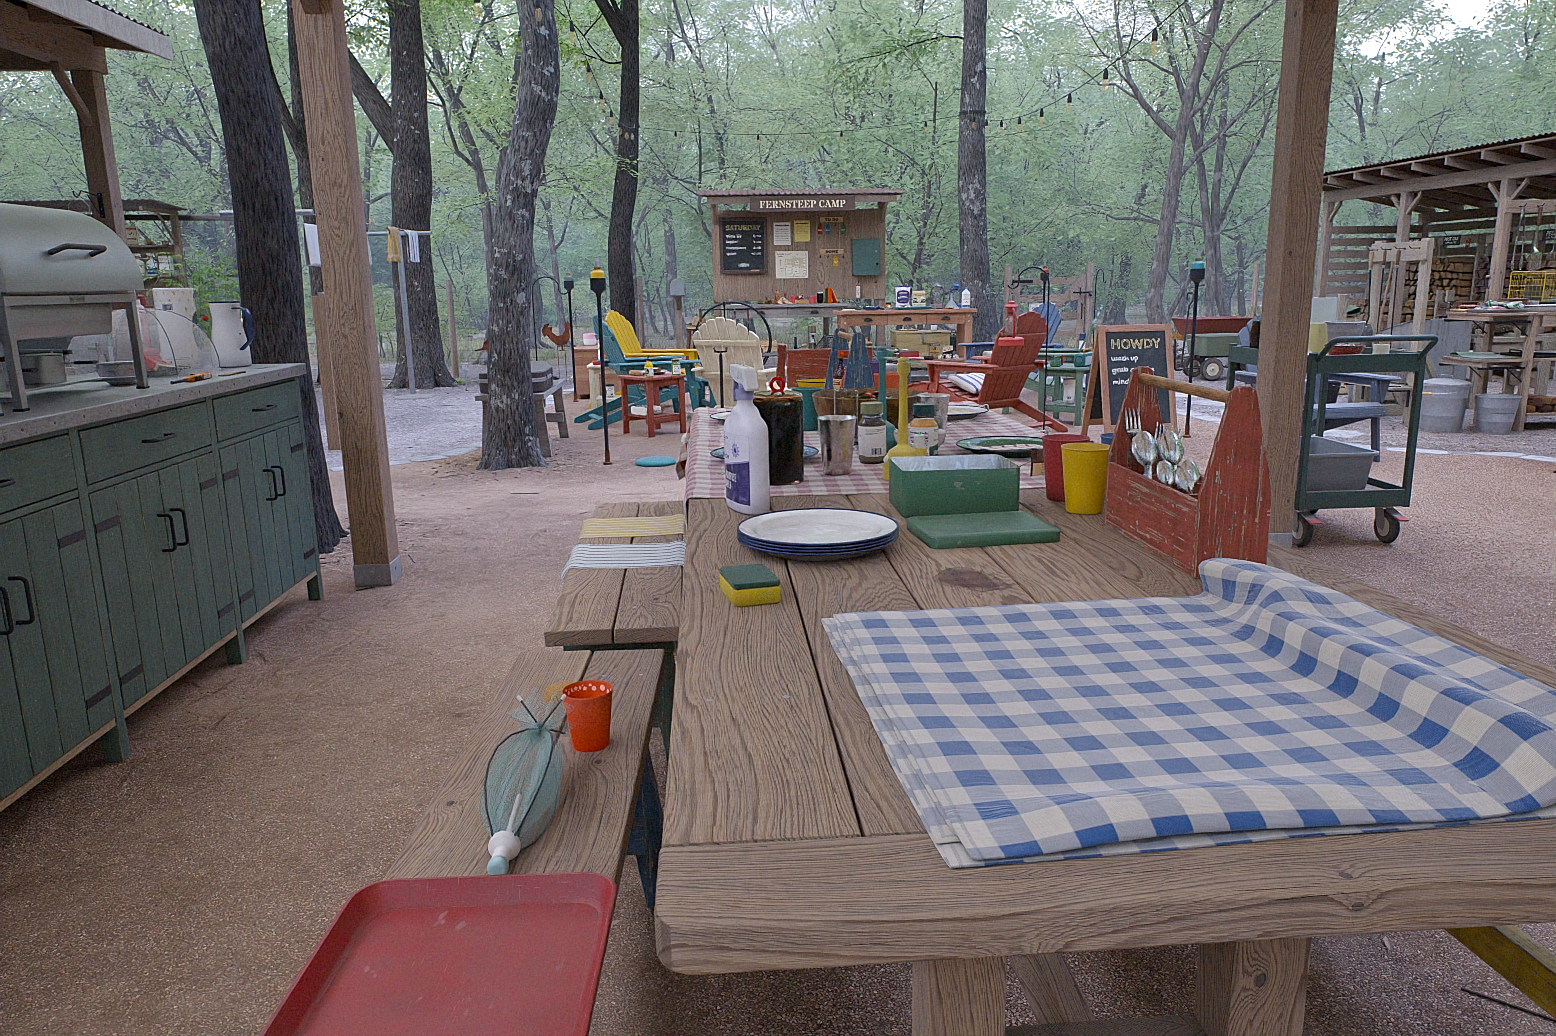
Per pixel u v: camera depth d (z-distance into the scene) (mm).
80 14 5433
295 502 3925
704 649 1259
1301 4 4114
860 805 882
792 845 819
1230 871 773
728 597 1449
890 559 1658
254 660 3478
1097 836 799
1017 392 8488
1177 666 1157
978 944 736
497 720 1812
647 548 2967
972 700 1073
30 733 2377
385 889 1270
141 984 1861
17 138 17098
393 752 2773
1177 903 741
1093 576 1537
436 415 10012
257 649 3584
